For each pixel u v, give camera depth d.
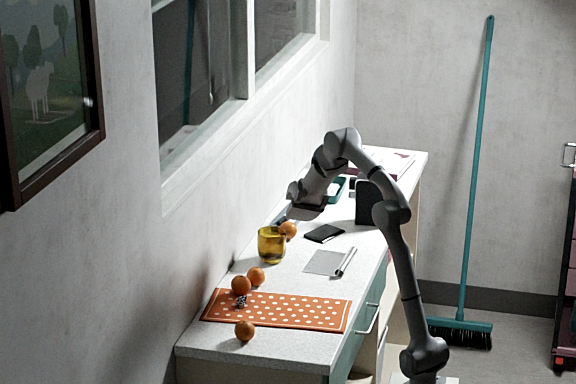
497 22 4.225
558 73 4.282
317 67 3.738
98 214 2.109
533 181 4.490
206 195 2.736
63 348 2.027
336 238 3.223
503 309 4.758
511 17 4.210
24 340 1.871
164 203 2.519
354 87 4.405
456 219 4.606
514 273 4.683
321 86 3.831
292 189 2.827
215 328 2.707
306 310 2.817
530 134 4.405
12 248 1.792
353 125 4.478
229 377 2.648
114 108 2.124
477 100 4.370
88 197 2.056
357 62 4.362
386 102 4.420
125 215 2.241
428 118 4.427
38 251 1.883
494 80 4.326
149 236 2.387
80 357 2.106
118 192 2.192
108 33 2.056
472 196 4.333
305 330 2.731
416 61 4.331
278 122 3.325
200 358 2.628
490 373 4.311
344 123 4.295
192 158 2.708
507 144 4.435
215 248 2.859
